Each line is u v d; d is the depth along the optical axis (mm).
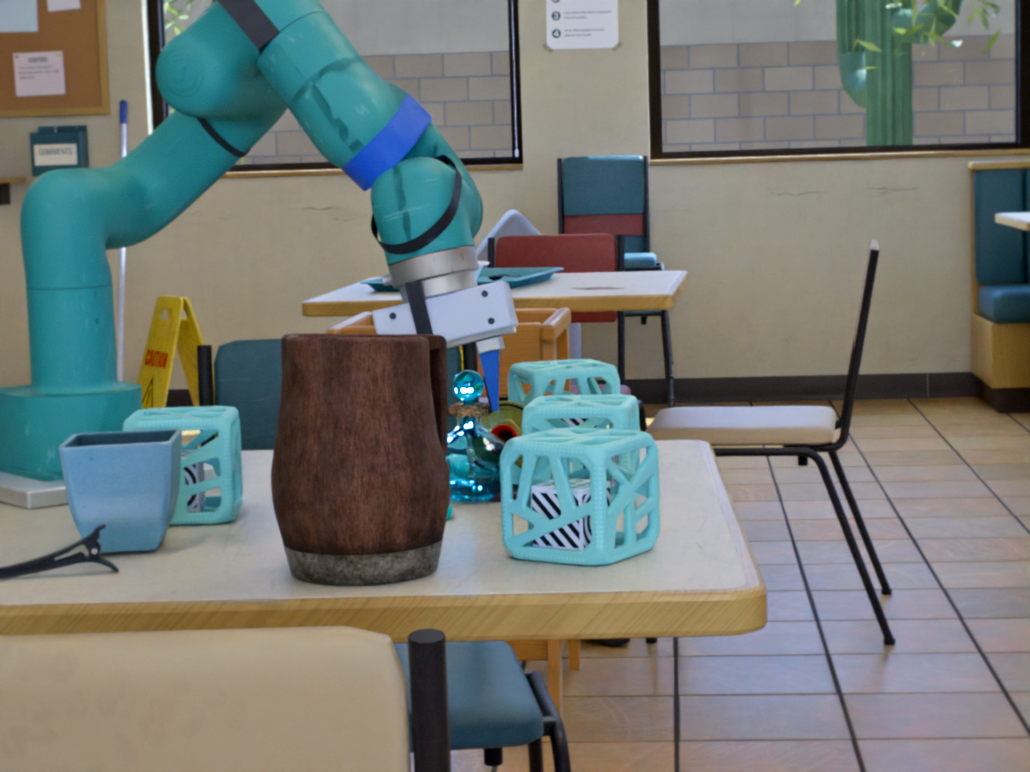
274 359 2703
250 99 1943
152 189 2067
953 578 5066
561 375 2082
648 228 8269
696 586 1491
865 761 3618
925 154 8359
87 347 1988
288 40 1855
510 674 2483
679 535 1684
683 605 1471
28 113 8583
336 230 8574
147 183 2067
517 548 1600
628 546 1592
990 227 8245
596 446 1560
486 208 8522
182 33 1905
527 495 1593
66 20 8538
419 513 1526
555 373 2080
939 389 8475
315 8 1873
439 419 1629
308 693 1071
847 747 3703
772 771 3577
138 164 2073
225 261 8620
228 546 1694
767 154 8493
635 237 8313
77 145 8485
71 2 8528
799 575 5154
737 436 4484
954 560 5277
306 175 8541
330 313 4353
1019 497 6144
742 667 4281
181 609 1485
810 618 4696
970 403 8271
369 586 1524
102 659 1066
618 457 1786
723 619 1472
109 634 1074
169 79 1900
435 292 1833
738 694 4079
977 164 8234
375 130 1842
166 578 1575
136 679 1069
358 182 1871
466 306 1835
